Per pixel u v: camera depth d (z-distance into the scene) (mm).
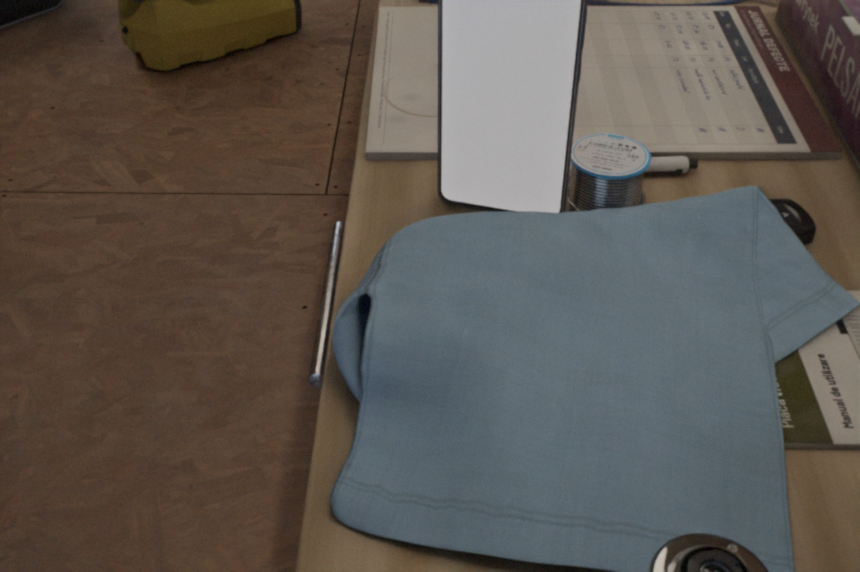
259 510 1343
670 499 408
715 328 488
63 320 1636
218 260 1755
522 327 458
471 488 406
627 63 704
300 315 1643
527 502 402
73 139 2062
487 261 481
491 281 468
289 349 1581
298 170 1971
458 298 462
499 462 412
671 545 344
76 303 1668
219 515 1337
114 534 1314
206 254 1768
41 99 2189
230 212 1864
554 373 449
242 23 2280
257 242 1794
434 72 695
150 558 1286
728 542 345
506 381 435
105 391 1513
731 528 405
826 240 557
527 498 403
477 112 538
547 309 470
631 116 649
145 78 2260
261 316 1641
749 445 436
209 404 1491
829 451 441
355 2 2562
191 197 1902
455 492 407
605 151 554
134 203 1887
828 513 415
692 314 492
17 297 1681
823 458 438
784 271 524
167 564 1279
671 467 421
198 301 1671
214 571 1270
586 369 452
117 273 1728
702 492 416
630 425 431
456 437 423
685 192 593
